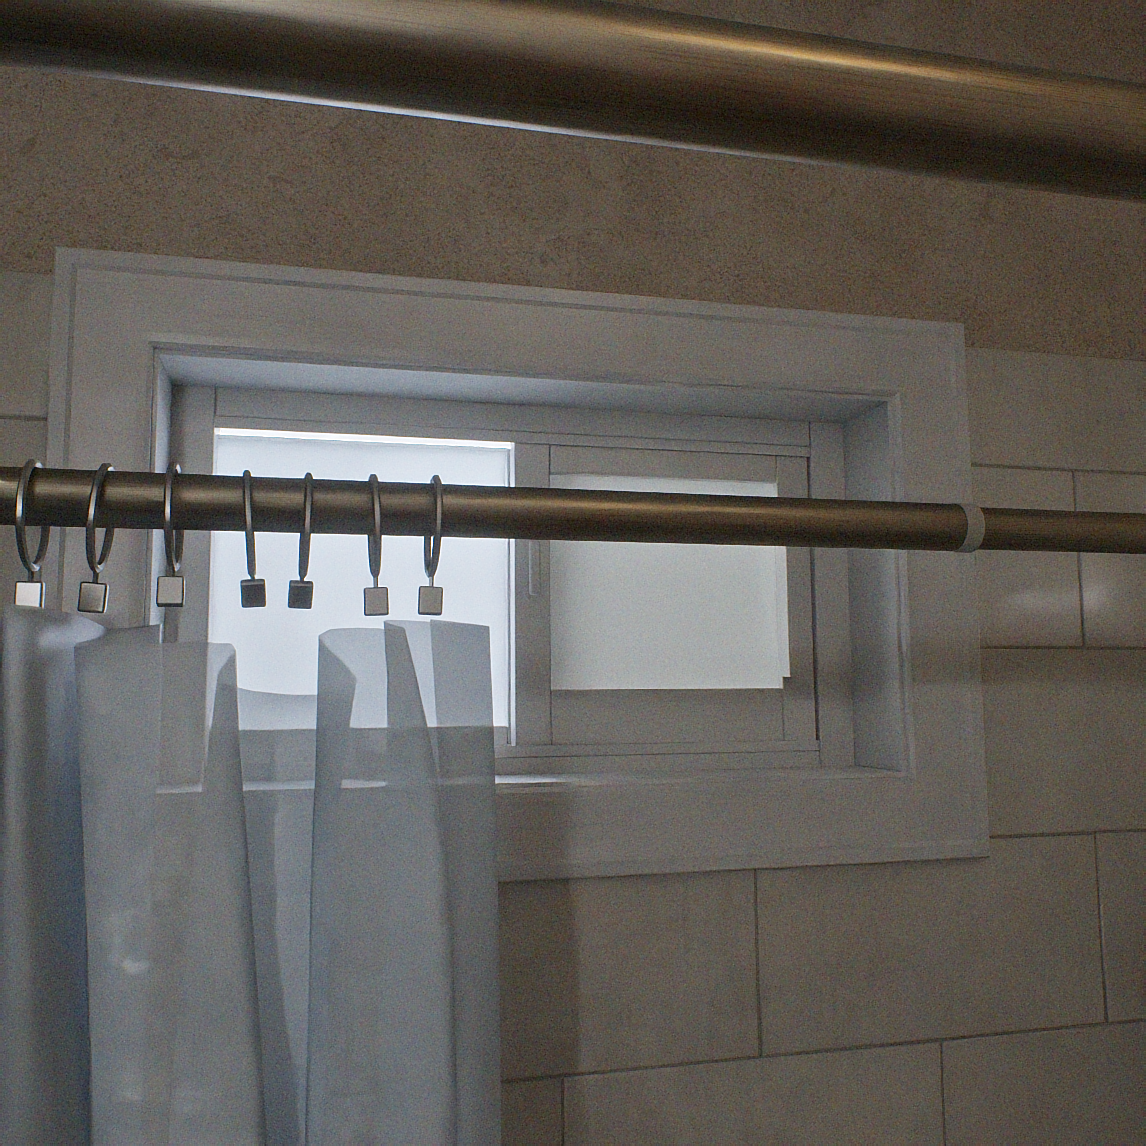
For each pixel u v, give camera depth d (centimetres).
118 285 97.5
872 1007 109.1
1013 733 116.4
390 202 106.8
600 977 102.7
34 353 96.5
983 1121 110.7
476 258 108.3
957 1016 111.2
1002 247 123.7
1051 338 124.0
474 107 20.6
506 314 106.1
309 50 19.2
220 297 99.6
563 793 102.5
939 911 112.0
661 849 104.1
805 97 21.4
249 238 103.0
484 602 118.9
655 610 120.1
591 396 114.1
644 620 119.7
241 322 99.9
